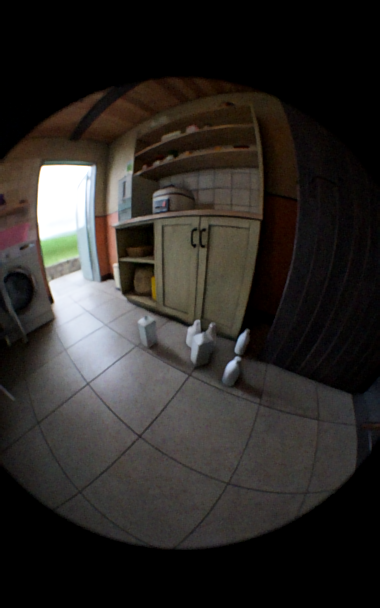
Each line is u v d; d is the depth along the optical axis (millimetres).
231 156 513
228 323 845
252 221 516
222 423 462
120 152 955
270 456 284
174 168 783
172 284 954
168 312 1082
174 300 1007
